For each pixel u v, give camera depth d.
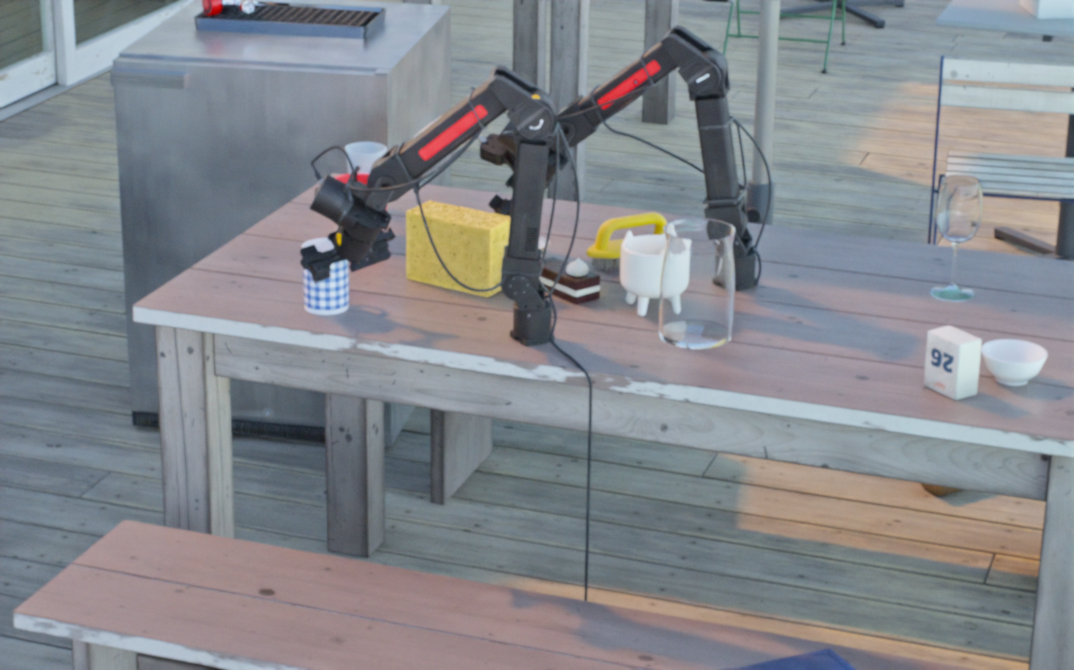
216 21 5.064
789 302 3.790
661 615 3.414
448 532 4.695
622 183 6.976
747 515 4.791
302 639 3.331
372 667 3.257
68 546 4.615
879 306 3.778
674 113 7.662
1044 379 3.485
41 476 4.927
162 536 3.642
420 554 4.599
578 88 6.620
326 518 4.750
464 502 4.832
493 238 3.763
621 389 3.488
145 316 3.737
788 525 4.748
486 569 4.551
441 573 4.523
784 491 4.904
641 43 8.655
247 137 4.858
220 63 4.837
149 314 3.733
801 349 3.590
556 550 4.624
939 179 5.599
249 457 5.036
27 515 4.746
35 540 4.638
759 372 3.497
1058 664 3.424
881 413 3.358
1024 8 5.956
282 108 4.821
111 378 5.455
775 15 5.580
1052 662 3.426
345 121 4.806
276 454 5.053
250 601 3.440
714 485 4.928
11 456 5.023
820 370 3.508
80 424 5.195
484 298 3.790
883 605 4.419
